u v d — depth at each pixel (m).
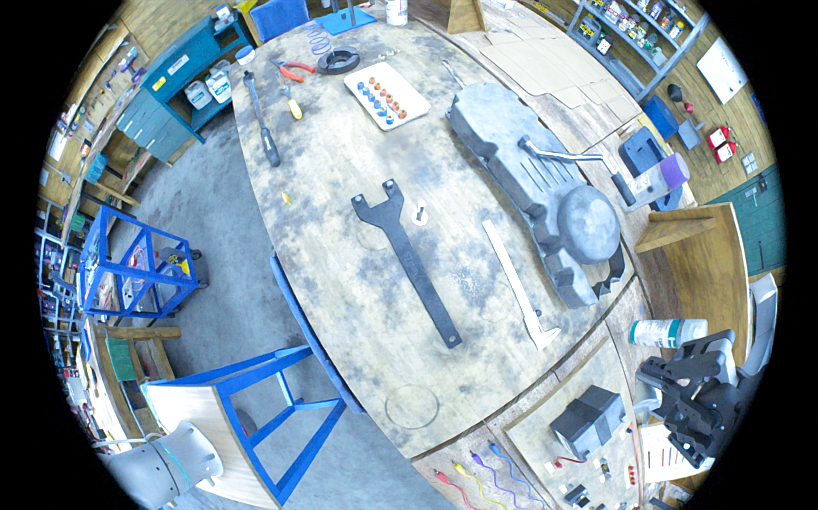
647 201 0.338
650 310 0.373
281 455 0.996
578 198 0.310
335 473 0.988
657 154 0.446
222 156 1.428
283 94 0.470
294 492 0.917
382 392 0.342
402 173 0.420
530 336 0.359
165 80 0.734
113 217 1.066
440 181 0.417
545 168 0.357
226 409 0.319
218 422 0.291
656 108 0.956
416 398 0.341
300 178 0.418
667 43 0.560
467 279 0.382
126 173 1.115
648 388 0.102
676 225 0.279
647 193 0.325
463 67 0.489
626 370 0.338
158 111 0.917
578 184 0.353
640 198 0.349
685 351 0.072
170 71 0.715
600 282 0.351
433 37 0.520
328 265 0.384
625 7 0.663
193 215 1.326
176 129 1.190
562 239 0.330
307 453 0.496
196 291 1.211
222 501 0.764
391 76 0.473
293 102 0.438
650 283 0.379
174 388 0.296
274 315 1.202
